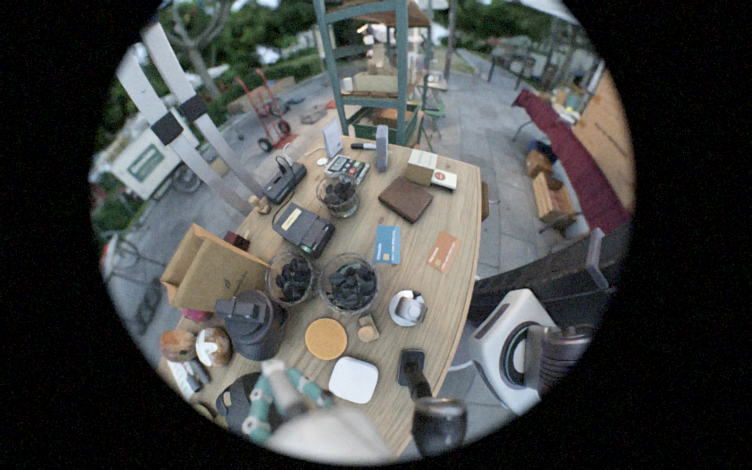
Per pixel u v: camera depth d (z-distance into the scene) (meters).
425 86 1.023
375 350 0.192
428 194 0.363
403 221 0.346
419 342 0.190
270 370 0.058
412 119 0.816
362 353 0.190
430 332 0.198
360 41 5.766
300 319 0.233
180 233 1.266
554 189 0.989
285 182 0.418
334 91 0.614
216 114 3.074
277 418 0.079
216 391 0.102
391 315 0.226
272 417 0.076
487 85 3.500
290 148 1.977
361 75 0.614
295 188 0.452
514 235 0.896
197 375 0.112
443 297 0.233
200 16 4.942
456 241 0.296
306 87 4.451
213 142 0.309
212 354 0.134
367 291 0.223
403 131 0.630
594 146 0.356
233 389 0.089
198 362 0.132
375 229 0.343
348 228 0.352
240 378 0.111
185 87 0.190
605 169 0.282
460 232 0.308
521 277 0.244
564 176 1.118
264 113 3.382
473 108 2.300
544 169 1.039
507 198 1.107
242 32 11.628
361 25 5.459
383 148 0.391
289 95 4.124
